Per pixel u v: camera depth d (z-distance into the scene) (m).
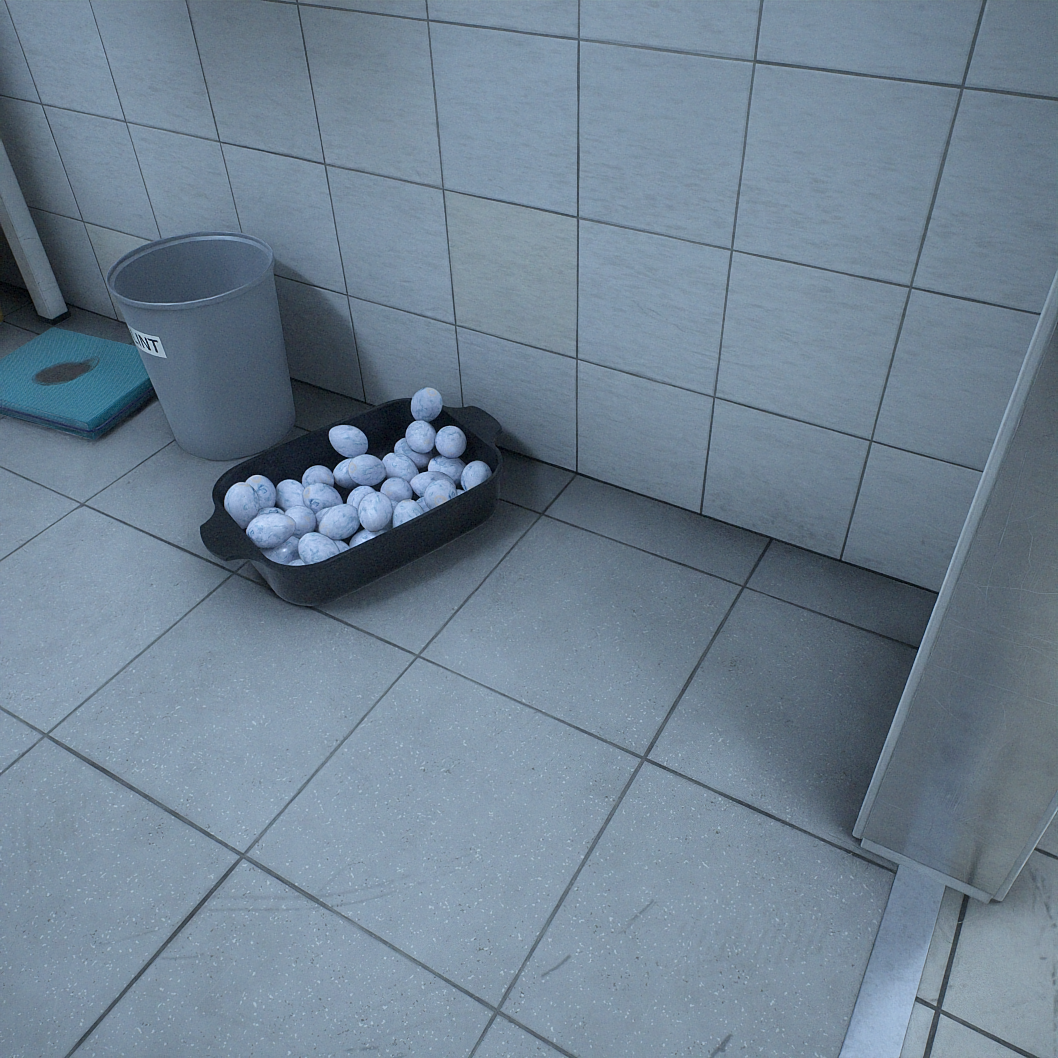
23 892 0.938
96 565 1.296
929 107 0.891
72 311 1.853
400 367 1.481
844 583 1.231
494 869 0.942
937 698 0.780
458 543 1.310
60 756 1.059
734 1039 0.818
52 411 1.524
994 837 0.841
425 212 1.275
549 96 1.083
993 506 0.652
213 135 1.394
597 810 0.989
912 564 1.204
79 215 1.680
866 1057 0.802
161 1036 0.832
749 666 1.130
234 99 1.332
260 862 0.955
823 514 1.230
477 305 1.324
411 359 1.458
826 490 1.205
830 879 0.925
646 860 0.945
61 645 1.186
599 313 1.225
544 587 1.241
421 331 1.411
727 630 1.175
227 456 1.464
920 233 0.962
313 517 1.267
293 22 1.204
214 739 1.071
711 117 1.002
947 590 0.724
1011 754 0.775
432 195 1.252
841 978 0.854
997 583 0.687
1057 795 0.788
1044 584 0.668
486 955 0.878
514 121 1.125
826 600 1.209
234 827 0.986
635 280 1.168
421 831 0.976
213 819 0.993
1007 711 0.751
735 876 0.930
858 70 0.904
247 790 1.019
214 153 1.415
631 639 1.168
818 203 0.997
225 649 1.173
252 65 1.279
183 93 1.375
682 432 1.270
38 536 1.345
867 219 0.981
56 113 1.548
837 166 0.965
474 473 1.315
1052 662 0.702
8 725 1.094
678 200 1.077
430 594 1.236
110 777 1.036
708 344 1.168
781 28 0.917
